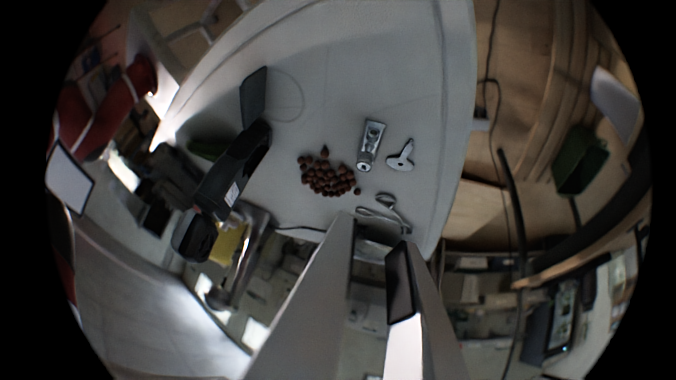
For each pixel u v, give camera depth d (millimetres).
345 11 76
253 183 337
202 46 679
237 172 144
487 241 1824
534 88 441
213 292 335
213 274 3271
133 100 221
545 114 356
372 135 156
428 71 96
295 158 224
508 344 971
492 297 1285
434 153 154
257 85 123
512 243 1698
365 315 2082
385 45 91
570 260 168
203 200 118
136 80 194
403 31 79
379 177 209
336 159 203
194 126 223
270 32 94
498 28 339
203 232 111
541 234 1316
